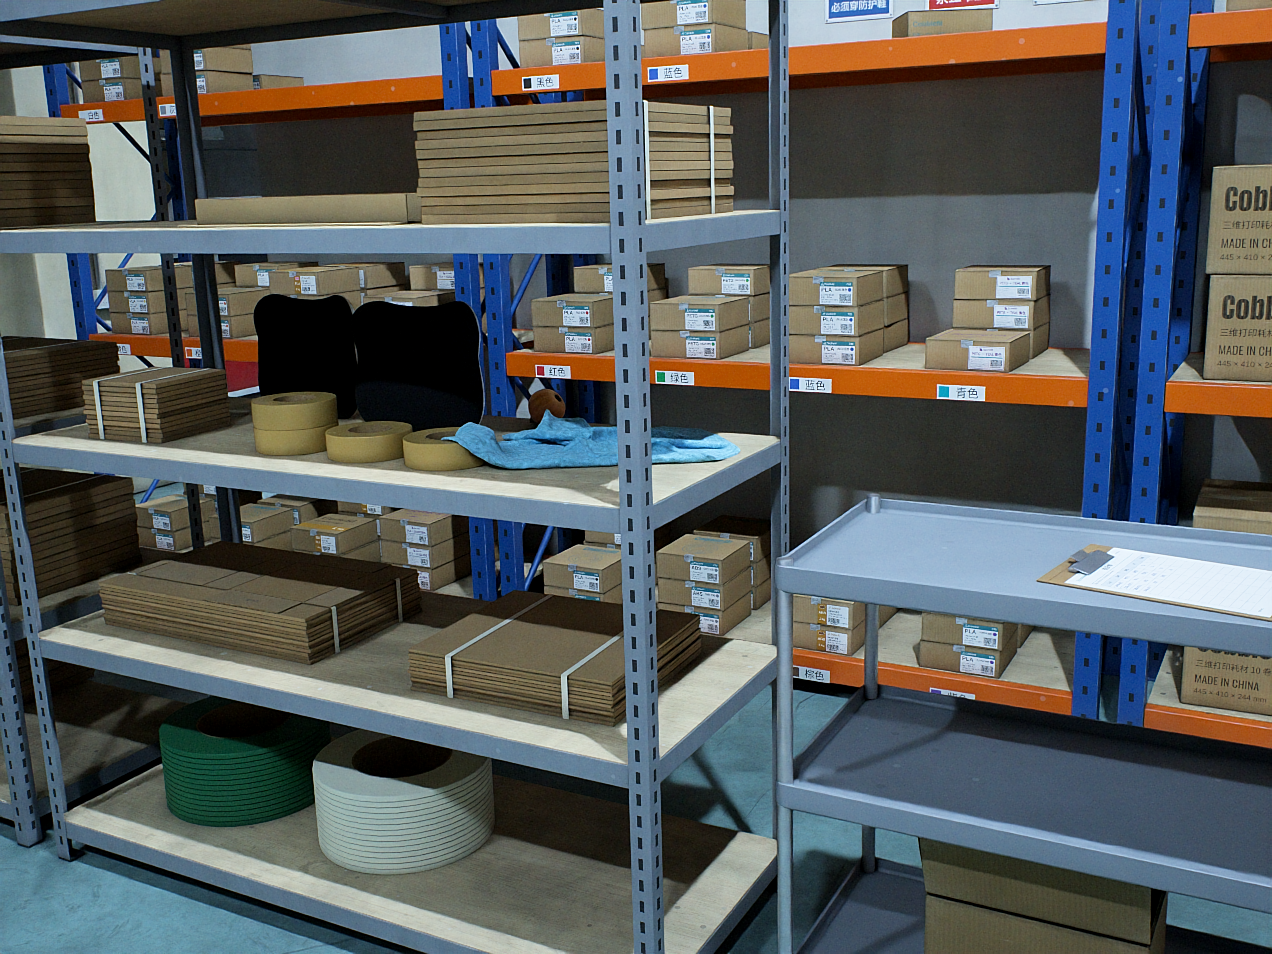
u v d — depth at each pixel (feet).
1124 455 11.327
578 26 11.706
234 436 8.586
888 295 11.766
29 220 9.542
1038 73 11.390
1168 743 6.935
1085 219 11.701
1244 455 11.483
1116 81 9.530
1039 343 11.430
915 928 7.325
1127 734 7.035
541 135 6.497
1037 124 11.725
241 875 8.439
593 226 6.149
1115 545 6.640
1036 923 6.323
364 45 15.100
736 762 10.576
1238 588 5.875
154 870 9.167
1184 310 11.209
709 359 11.798
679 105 6.884
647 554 6.444
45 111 18.646
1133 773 6.630
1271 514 10.081
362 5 7.868
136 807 9.411
